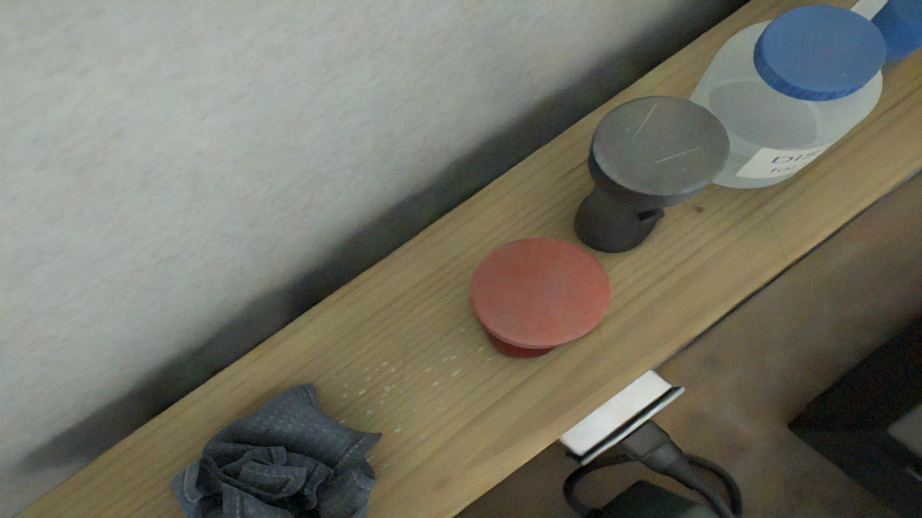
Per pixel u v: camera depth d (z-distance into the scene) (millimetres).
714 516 481
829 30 417
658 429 579
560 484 682
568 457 640
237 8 270
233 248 448
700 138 378
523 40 455
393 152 477
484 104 506
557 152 557
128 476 517
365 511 489
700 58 570
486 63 450
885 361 649
